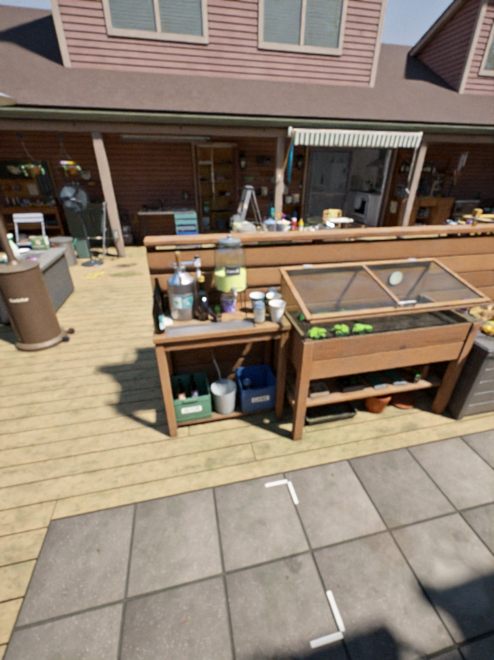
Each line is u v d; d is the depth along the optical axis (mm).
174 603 1277
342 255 2117
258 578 1356
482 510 1633
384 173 8815
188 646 1163
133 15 5259
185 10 5374
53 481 1762
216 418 2128
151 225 7207
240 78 6003
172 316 1853
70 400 2366
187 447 1981
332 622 1228
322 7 5775
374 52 6294
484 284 2545
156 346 1693
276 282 2101
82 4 5061
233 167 6859
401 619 1237
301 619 1235
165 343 1703
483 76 6996
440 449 1982
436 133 6180
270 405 2188
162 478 1785
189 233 5105
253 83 5957
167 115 4954
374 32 6143
